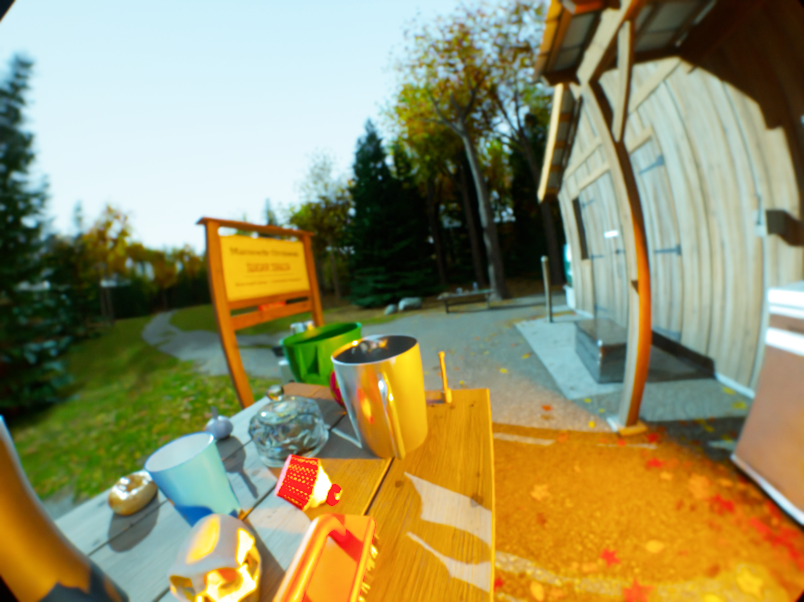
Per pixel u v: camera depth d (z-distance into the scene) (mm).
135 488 143
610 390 1215
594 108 704
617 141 670
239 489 210
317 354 1269
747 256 498
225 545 89
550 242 7392
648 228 1415
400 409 277
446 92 6845
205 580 59
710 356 809
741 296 564
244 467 256
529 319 3654
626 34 319
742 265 540
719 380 705
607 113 663
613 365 1270
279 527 162
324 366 1286
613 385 1253
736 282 595
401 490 221
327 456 295
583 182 2397
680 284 1106
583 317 3037
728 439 385
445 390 418
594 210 2337
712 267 779
